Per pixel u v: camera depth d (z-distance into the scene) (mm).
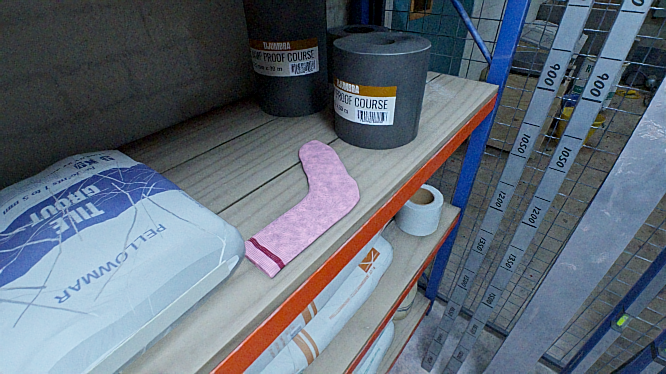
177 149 518
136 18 489
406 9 1125
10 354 189
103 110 503
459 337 1287
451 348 1251
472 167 874
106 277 230
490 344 1257
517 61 2145
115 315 210
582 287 727
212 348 250
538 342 855
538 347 863
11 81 402
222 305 281
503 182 721
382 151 492
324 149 486
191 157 496
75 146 491
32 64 412
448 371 1078
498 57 695
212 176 450
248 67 693
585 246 683
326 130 556
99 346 201
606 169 2230
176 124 599
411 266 794
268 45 526
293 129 564
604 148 2469
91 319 202
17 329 199
